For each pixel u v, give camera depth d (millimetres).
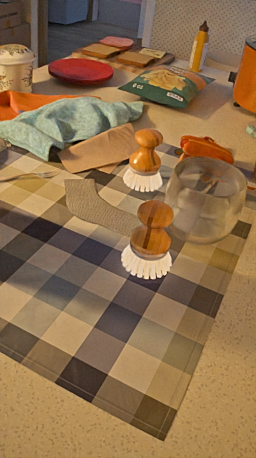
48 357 447
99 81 1108
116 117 878
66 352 455
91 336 475
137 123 952
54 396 413
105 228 634
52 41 3997
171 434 395
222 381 448
